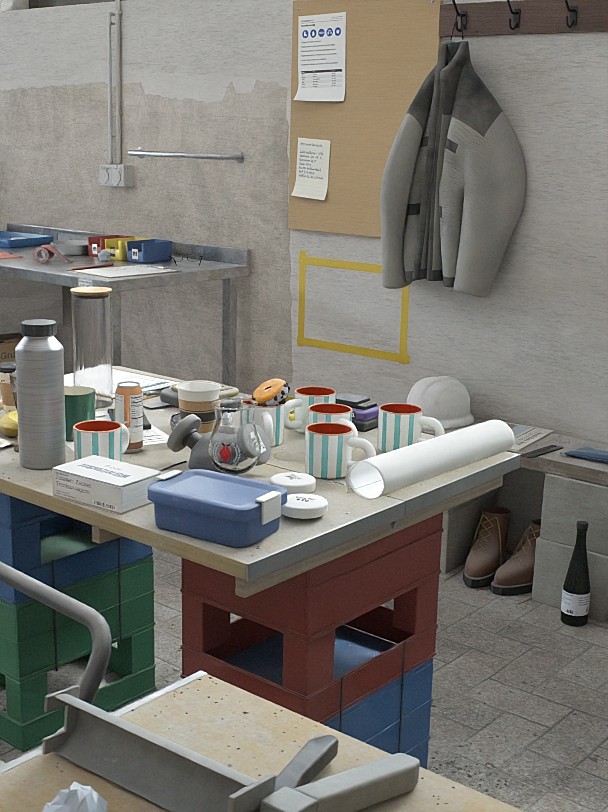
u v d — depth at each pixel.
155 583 3.443
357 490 1.969
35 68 4.927
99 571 2.574
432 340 3.838
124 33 4.538
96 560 2.565
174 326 4.630
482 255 3.498
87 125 4.768
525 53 3.443
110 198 4.750
